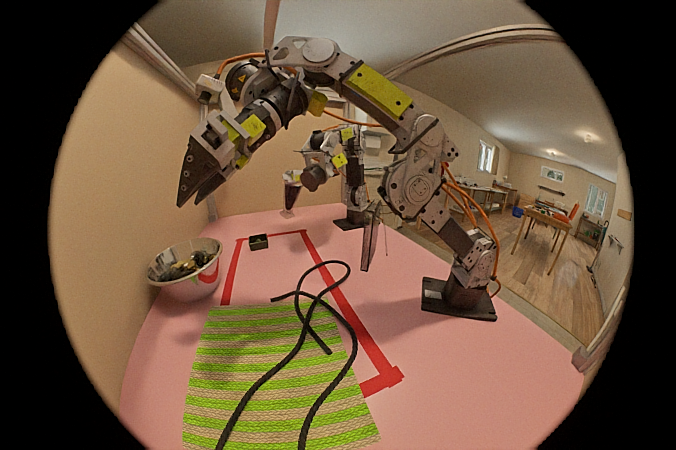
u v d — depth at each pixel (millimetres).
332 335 288
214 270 349
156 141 311
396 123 199
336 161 511
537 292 1029
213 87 121
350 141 624
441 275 459
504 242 2173
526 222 3387
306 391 184
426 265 512
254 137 143
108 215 149
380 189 249
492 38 140
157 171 343
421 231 2555
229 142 116
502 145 3942
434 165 204
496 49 584
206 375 167
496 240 256
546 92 653
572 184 2285
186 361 177
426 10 491
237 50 971
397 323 316
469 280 287
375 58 1387
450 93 1911
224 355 214
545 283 1105
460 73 1266
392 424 134
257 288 401
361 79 162
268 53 139
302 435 114
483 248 254
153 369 127
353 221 797
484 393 138
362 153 670
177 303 296
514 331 228
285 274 465
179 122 432
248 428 111
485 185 4098
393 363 233
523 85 845
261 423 124
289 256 555
